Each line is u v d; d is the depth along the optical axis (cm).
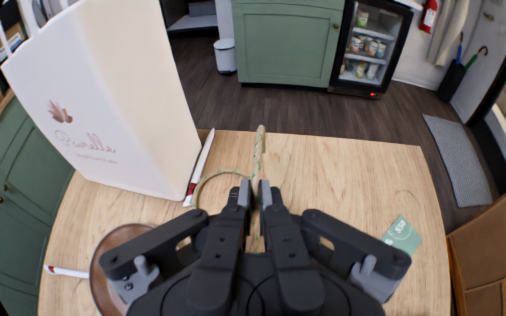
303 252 6.7
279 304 5.1
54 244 20.5
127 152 17.9
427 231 22.0
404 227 22.8
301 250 6.8
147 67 15.4
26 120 59.6
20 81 10.2
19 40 48.7
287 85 158.4
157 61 16.7
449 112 152.1
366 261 6.5
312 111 146.4
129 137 15.5
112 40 10.5
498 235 41.0
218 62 169.3
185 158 26.0
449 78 141.9
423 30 120.2
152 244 7.4
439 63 140.6
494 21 64.9
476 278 47.7
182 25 213.1
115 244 21.2
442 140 129.0
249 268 6.7
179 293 5.4
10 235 43.0
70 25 7.0
